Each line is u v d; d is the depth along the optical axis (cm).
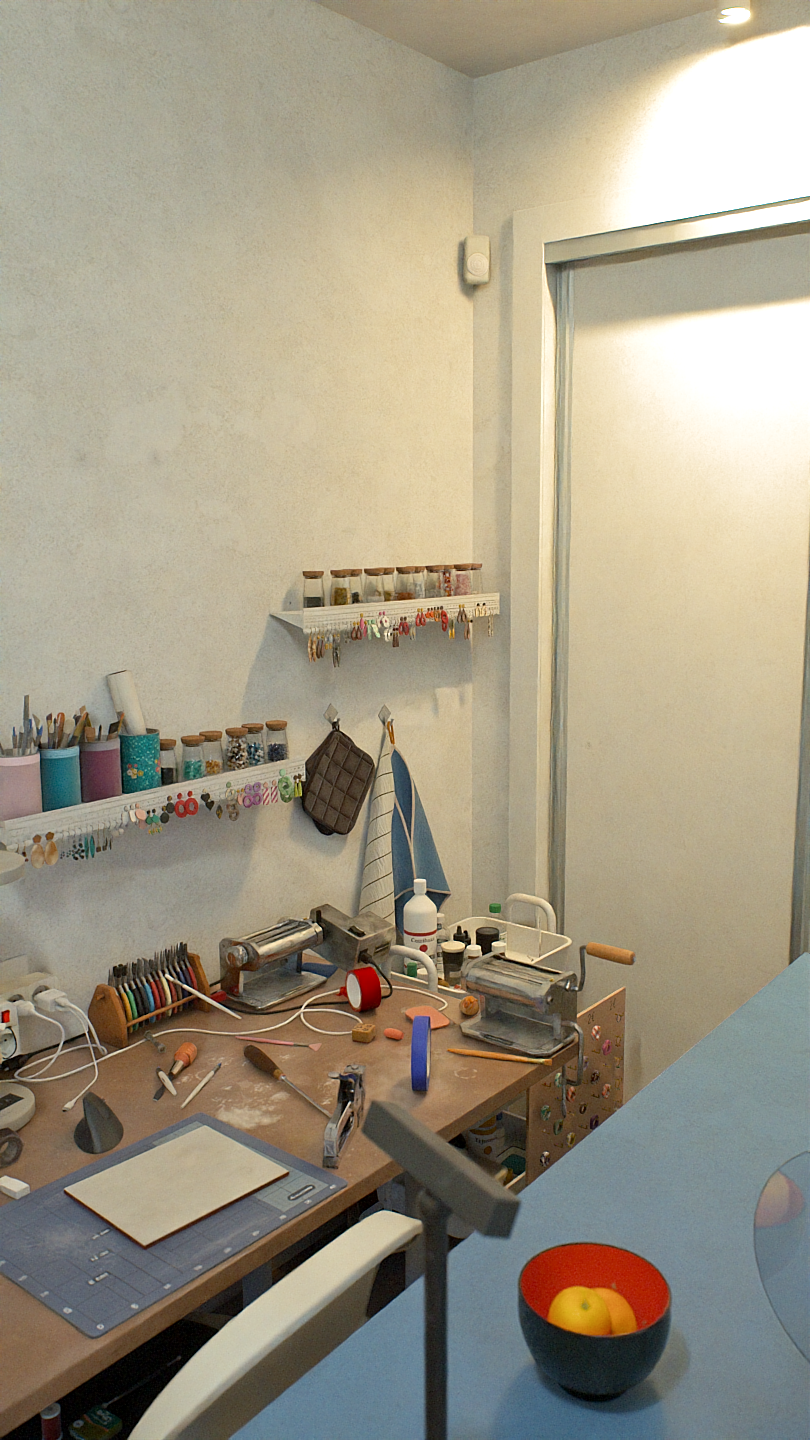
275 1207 166.7
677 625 281.6
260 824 258.0
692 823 285.9
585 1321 119.7
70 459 212.0
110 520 219.9
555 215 279.5
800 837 265.9
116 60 211.4
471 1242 151.5
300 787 251.5
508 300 291.9
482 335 297.9
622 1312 125.7
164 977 228.9
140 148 217.1
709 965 288.1
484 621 308.9
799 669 264.6
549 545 297.7
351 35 256.1
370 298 268.9
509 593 303.0
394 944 282.3
